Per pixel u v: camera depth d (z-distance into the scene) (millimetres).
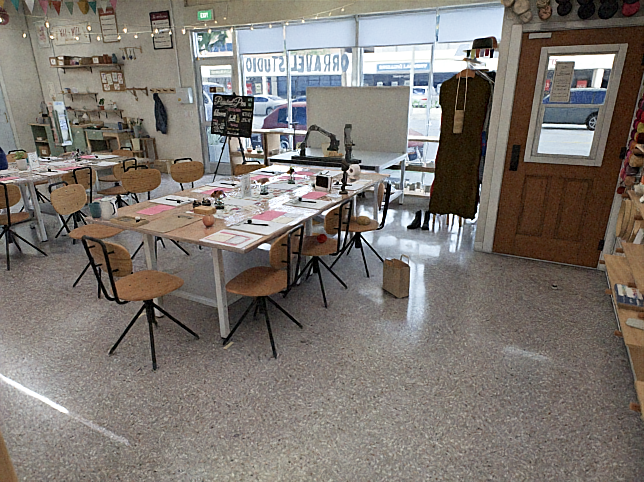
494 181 4114
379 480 1845
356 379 2484
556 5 3478
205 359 2677
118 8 8238
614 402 2290
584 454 1968
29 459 1961
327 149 5376
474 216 4475
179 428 2134
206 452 1993
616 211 3722
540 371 2543
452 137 4346
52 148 9809
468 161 4336
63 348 2800
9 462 1204
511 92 3812
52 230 5147
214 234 2602
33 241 4778
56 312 3253
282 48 6909
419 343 2829
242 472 1888
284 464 1926
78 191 3580
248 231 2651
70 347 2811
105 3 7826
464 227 5155
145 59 8322
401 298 3433
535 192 3992
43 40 9523
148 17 7968
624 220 2824
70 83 9565
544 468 1897
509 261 4144
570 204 3888
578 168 3767
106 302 3400
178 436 2085
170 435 2092
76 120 9625
